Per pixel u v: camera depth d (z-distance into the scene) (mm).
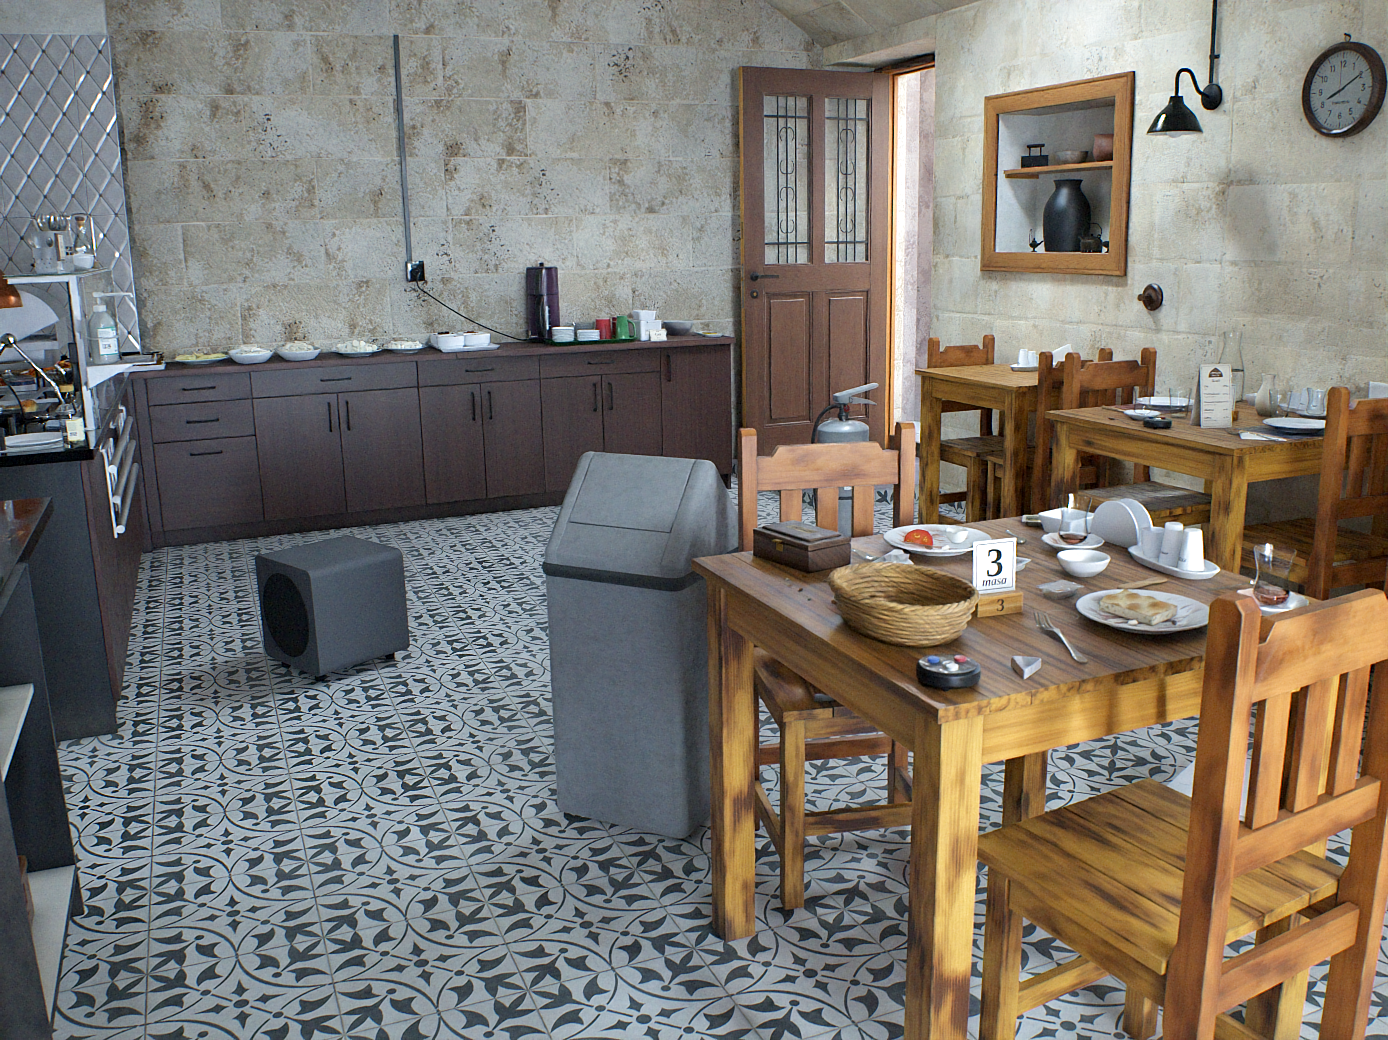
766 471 2571
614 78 6151
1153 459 3523
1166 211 4391
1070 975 1863
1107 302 4738
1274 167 3920
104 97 5251
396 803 2908
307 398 5500
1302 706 1441
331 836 2746
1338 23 3624
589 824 2791
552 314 6101
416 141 5836
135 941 2323
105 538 3456
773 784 2979
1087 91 4670
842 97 6457
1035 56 4962
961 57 5427
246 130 5525
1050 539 2230
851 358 6816
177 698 3604
